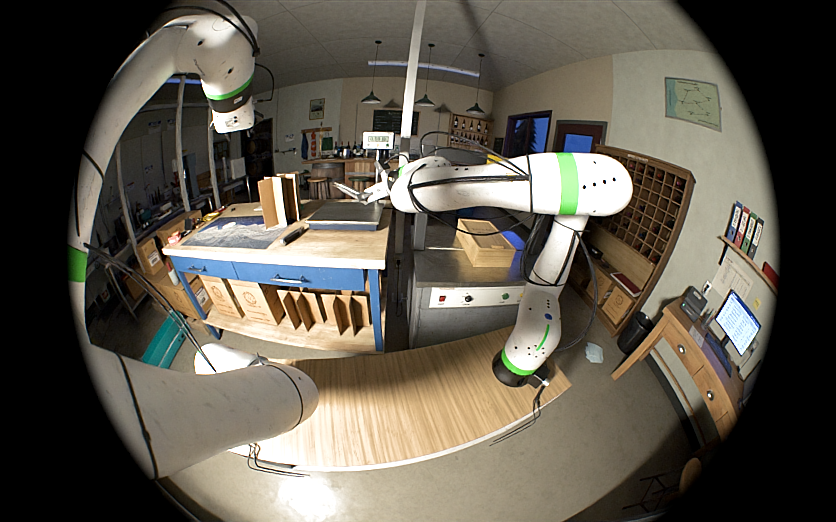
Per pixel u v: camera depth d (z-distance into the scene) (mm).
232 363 237
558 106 2305
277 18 882
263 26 911
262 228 861
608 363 1130
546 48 1573
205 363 208
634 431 509
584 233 2111
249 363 258
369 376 522
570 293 2020
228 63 106
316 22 1279
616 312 1421
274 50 1655
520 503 393
